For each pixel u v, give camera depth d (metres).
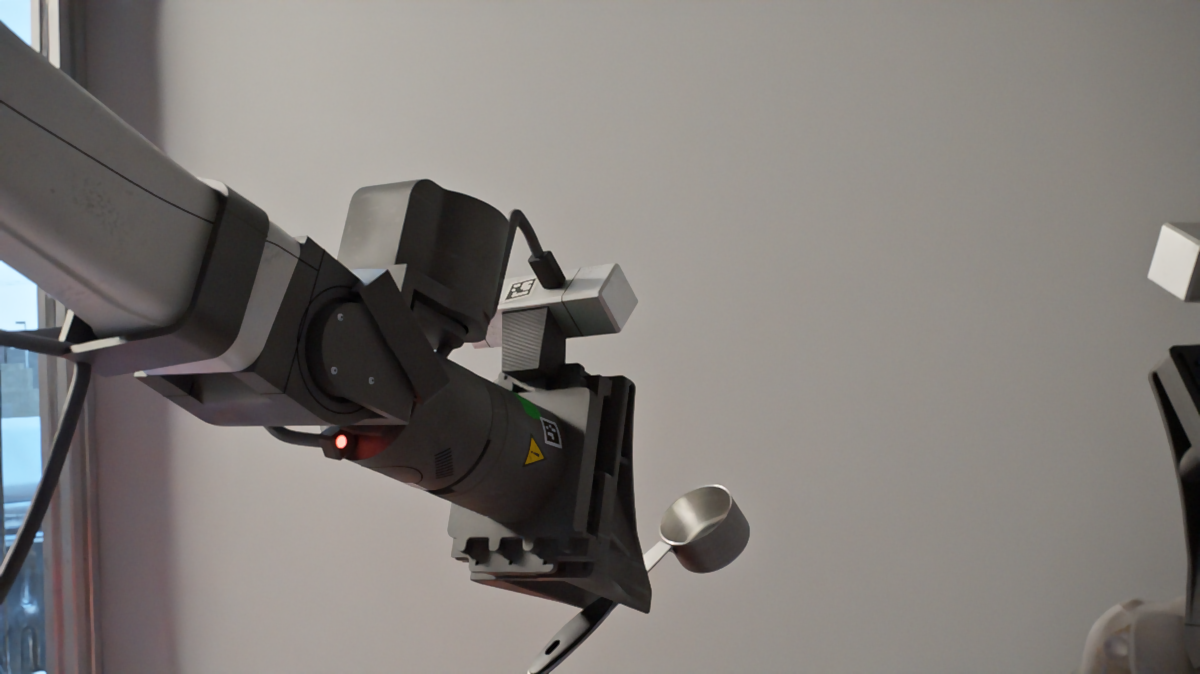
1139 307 0.846
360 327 0.545
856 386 0.906
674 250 0.949
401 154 1.022
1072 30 0.860
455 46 1.007
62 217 0.458
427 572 1.013
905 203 0.895
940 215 0.888
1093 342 0.855
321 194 1.045
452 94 1.007
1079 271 0.858
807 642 0.916
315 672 1.045
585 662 0.970
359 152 1.034
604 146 0.967
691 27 0.945
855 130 0.907
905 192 0.895
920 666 0.891
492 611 0.995
